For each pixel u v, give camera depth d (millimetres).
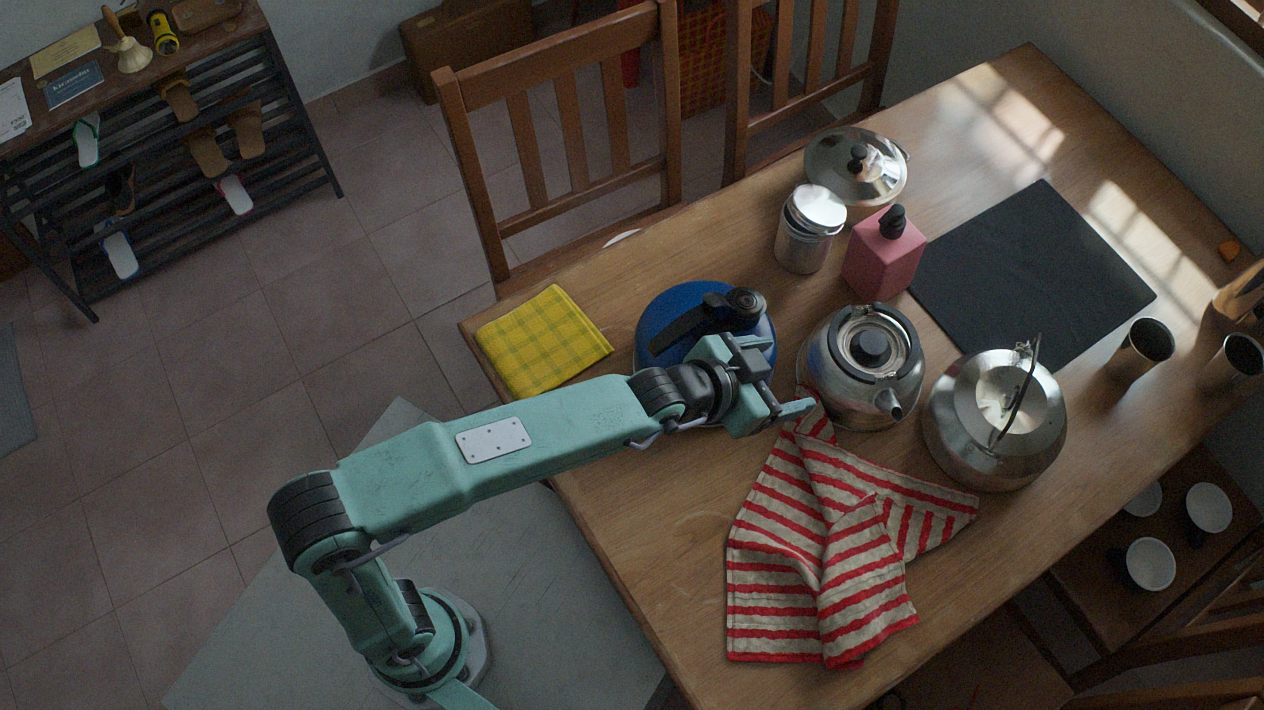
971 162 1429
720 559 1111
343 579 725
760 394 944
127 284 2200
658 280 1312
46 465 1950
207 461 1963
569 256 1694
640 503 1147
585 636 1212
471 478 733
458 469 731
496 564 1260
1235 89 1270
